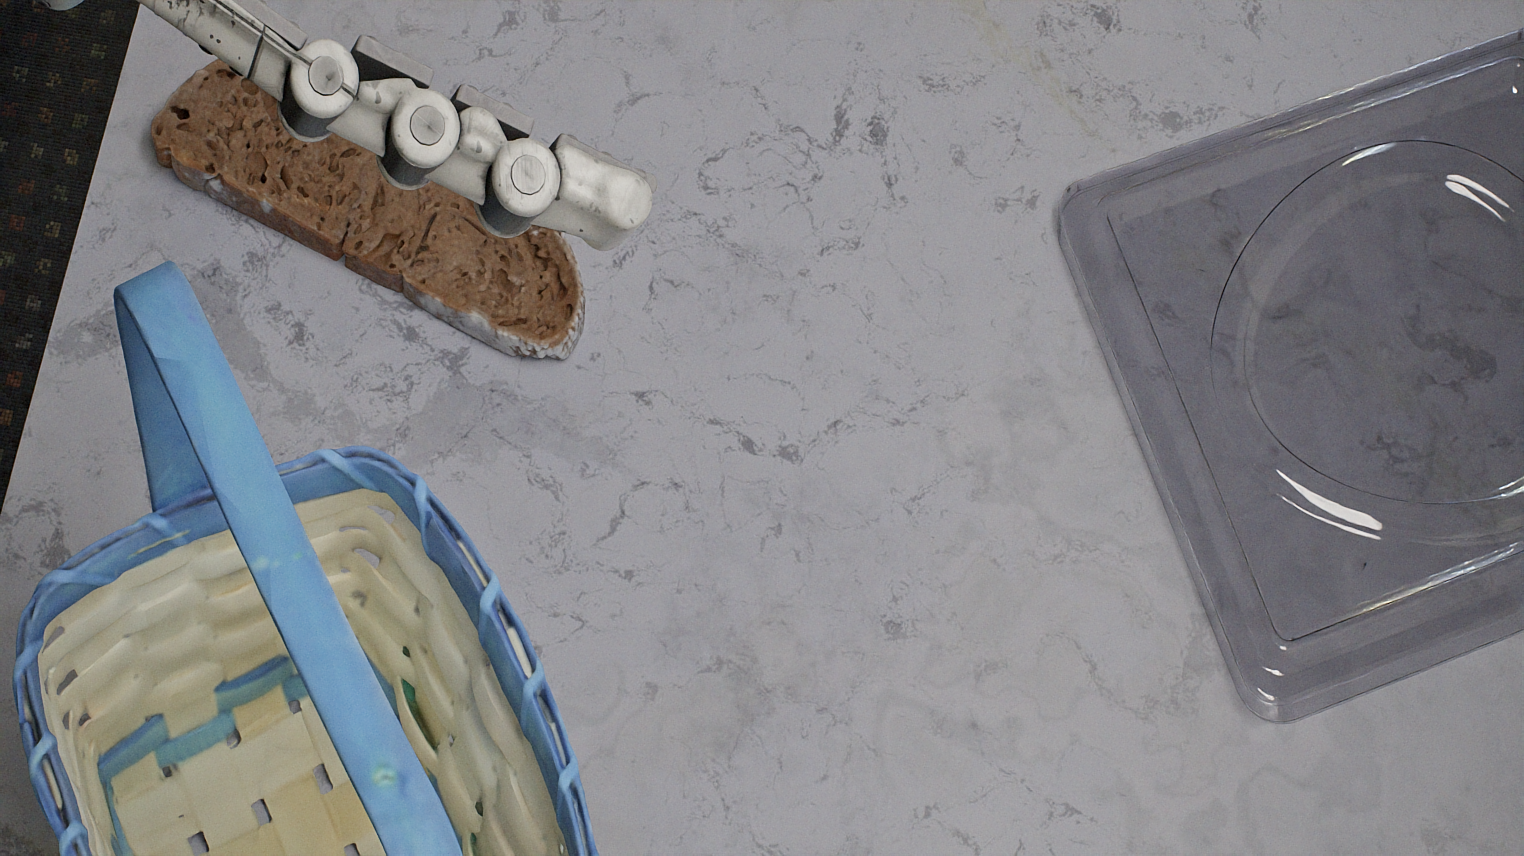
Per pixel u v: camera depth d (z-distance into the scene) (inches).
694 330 48.78
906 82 50.67
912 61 50.83
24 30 88.73
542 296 48.36
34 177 86.82
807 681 46.50
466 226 48.85
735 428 48.13
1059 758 46.09
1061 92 50.66
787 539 47.41
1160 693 46.53
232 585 43.88
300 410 48.08
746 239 49.45
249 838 45.17
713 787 45.80
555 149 28.44
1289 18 51.34
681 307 48.94
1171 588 47.22
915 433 48.16
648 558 47.23
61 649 42.75
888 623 46.89
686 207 49.65
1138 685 46.58
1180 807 45.82
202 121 49.42
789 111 50.40
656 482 47.74
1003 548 47.42
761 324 48.85
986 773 45.97
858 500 47.69
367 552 47.17
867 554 47.34
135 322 38.28
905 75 50.72
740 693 46.40
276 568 37.10
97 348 48.43
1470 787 46.03
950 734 46.21
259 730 45.76
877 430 48.17
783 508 47.61
